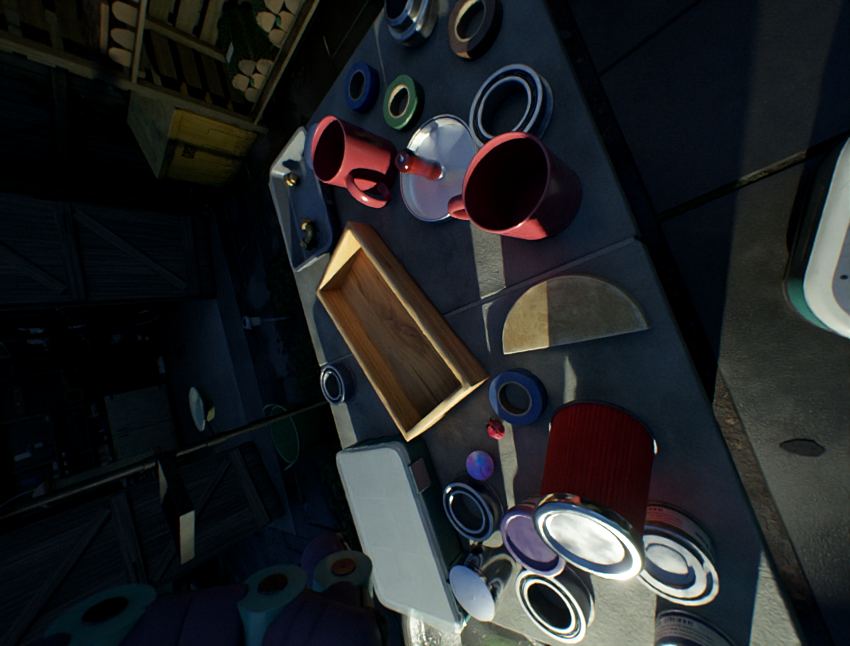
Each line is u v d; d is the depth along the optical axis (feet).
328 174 1.501
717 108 2.599
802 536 2.589
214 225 10.356
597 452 0.812
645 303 0.957
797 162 2.371
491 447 1.383
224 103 6.868
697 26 2.615
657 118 2.851
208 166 8.156
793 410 2.534
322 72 5.824
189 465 9.335
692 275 2.829
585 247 1.044
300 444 6.274
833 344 2.361
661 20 2.751
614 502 0.713
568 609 1.244
